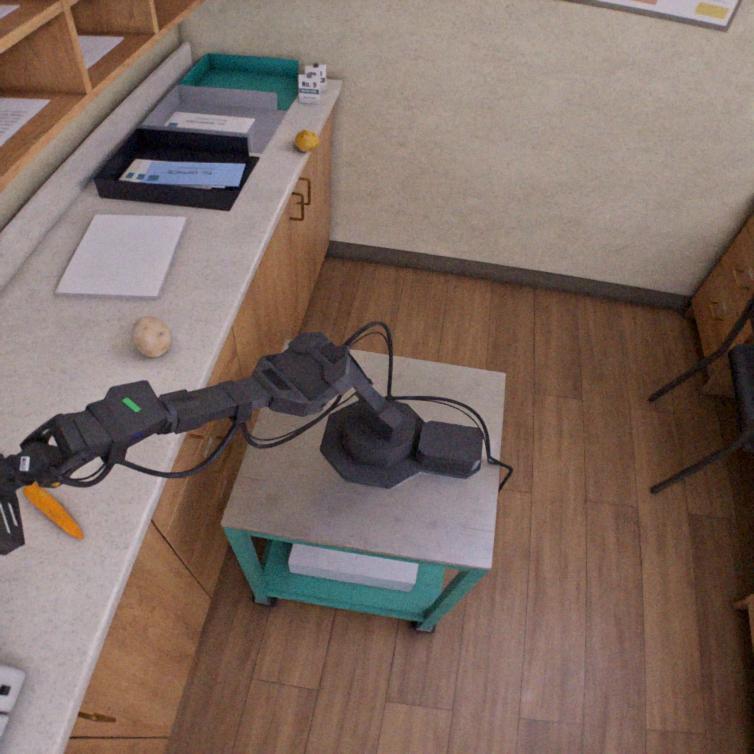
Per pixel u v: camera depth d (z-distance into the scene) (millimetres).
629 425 2150
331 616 1679
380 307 2448
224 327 1187
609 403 2208
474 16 1653
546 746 1472
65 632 807
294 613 1678
